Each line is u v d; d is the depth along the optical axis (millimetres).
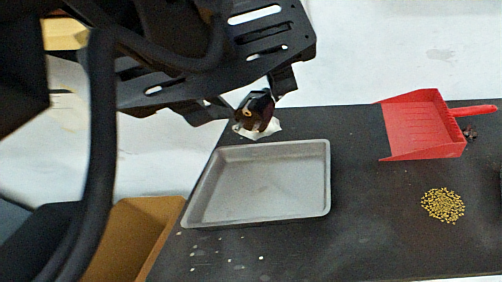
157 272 374
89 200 73
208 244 405
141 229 1002
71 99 637
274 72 184
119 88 142
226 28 156
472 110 573
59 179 894
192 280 366
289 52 165
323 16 521
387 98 676
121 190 974
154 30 87
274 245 403
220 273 372
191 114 184
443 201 457
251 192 474
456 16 539
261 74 160
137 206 974
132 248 958
